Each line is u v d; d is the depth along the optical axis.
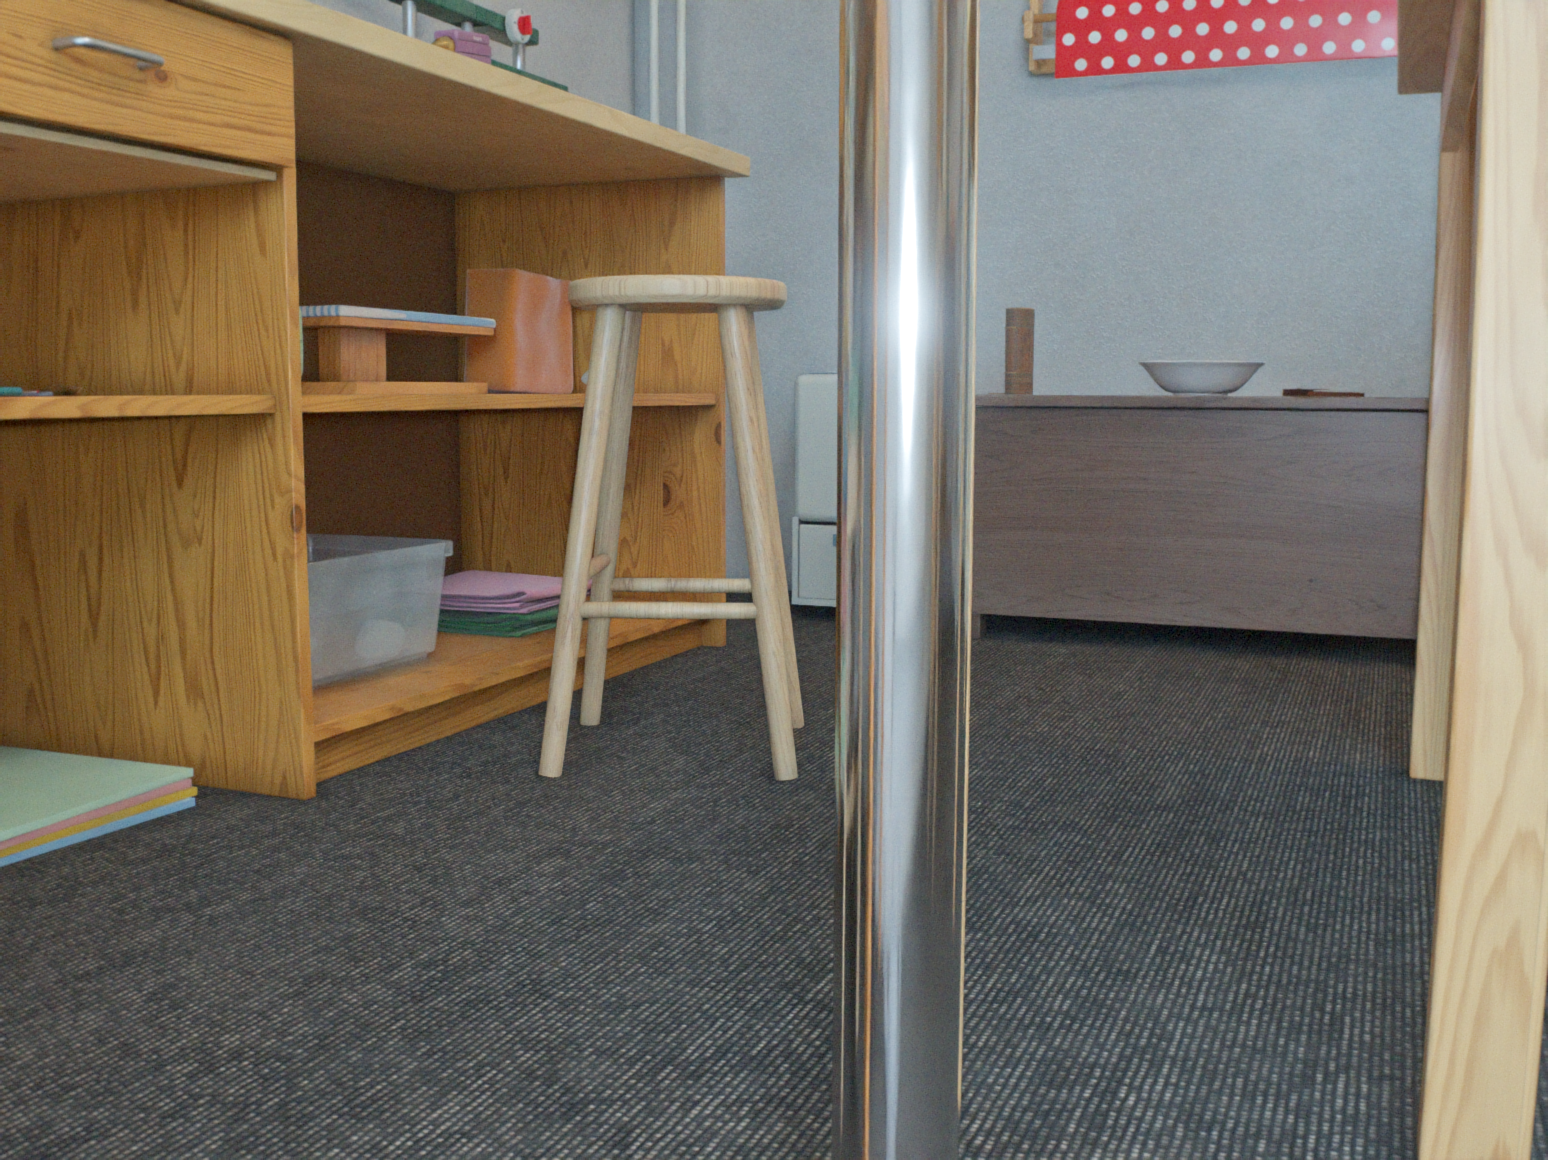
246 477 1.676
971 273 0.289
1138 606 2.698
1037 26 3.099
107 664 1.793
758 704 2.234
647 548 2.775
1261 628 2.619
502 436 2.870
